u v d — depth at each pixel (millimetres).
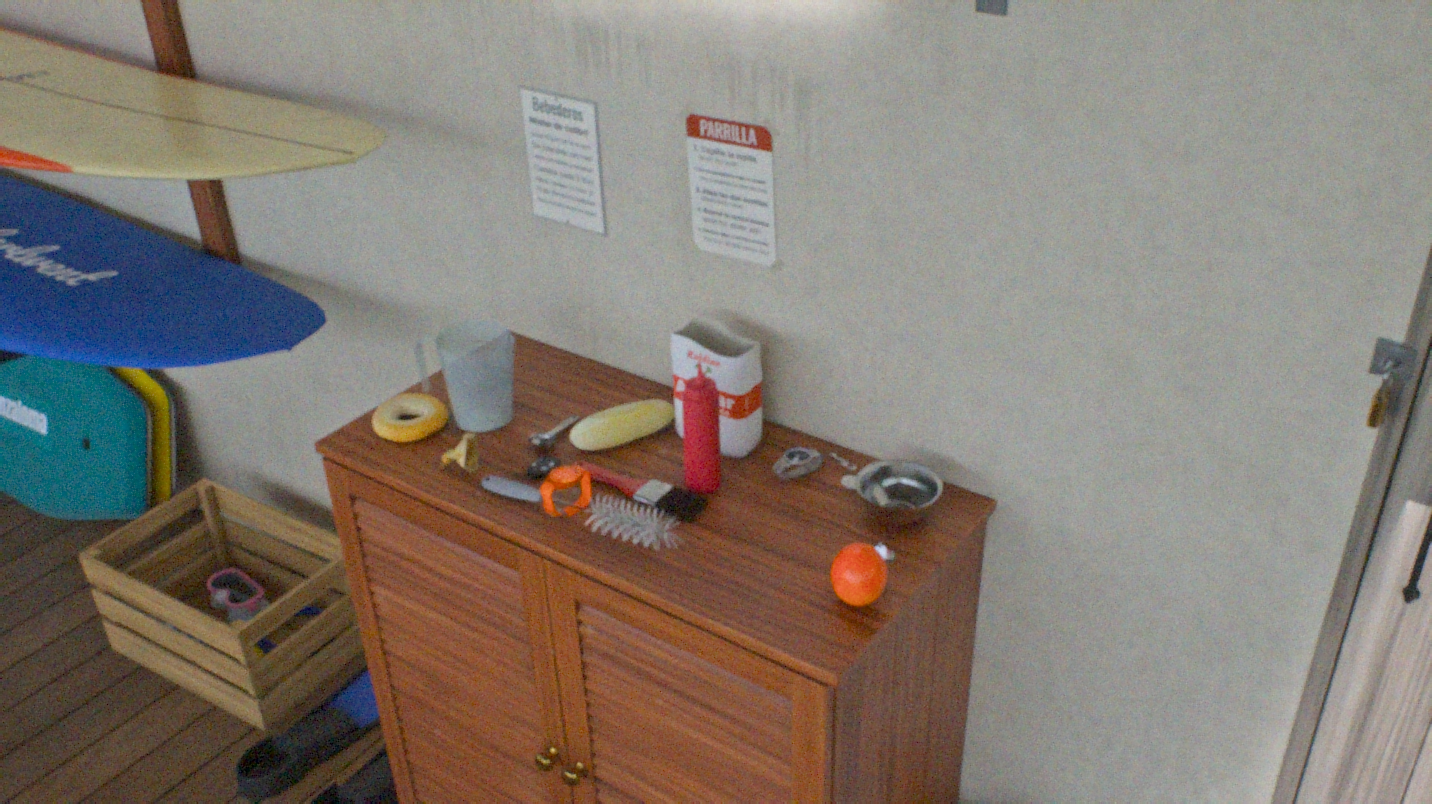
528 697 2011
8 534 3315
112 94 2260
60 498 3268
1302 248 1459
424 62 2146
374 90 2250
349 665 2882
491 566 1907
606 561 1763
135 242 2714
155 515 2930
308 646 2753
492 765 2175
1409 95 1327
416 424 2017
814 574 1731
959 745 2114
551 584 1823
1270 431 1580
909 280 1785
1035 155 1594
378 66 2216
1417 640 1593
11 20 2839
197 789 2588
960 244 1713
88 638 2974
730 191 1894
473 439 1954
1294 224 1452
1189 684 1821
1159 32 1443
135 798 2570
